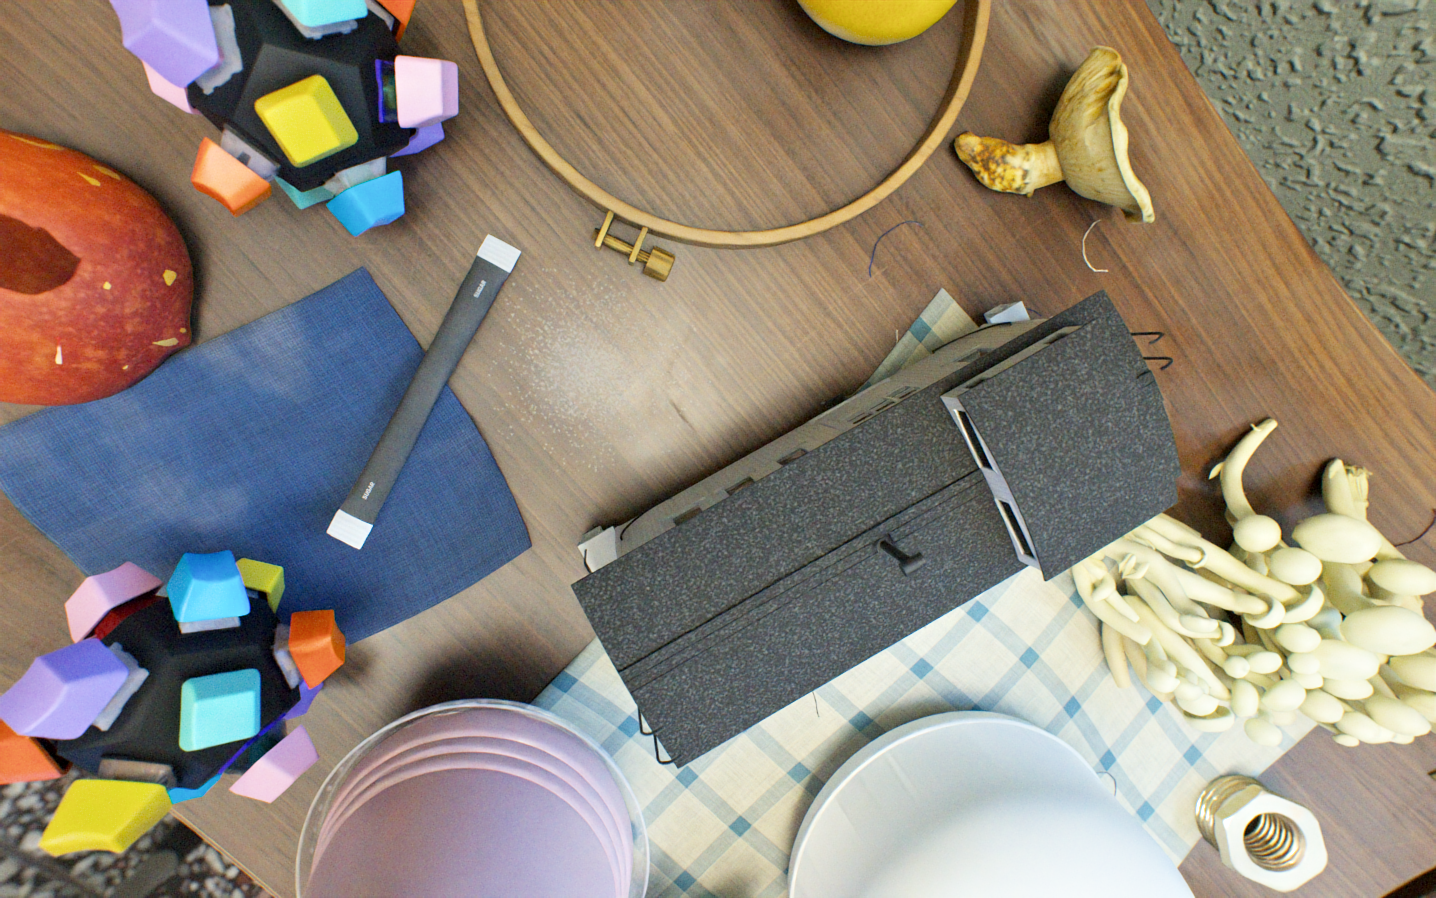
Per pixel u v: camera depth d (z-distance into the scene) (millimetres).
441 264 256
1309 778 322
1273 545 265
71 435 245
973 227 278
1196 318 293
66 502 245
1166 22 346
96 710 192
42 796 989
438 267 256
